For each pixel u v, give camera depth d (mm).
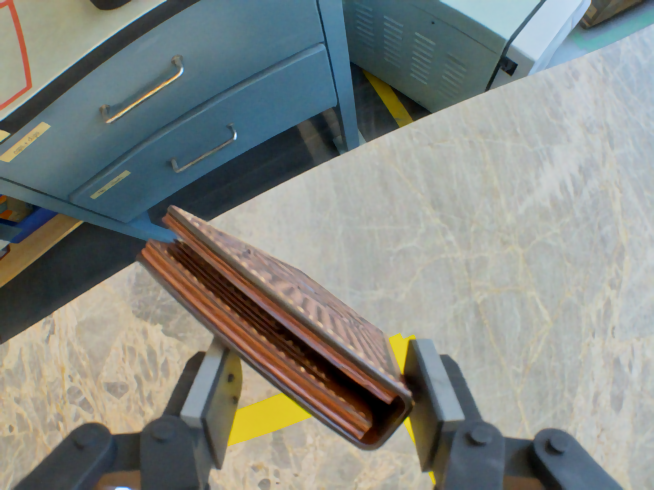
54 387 305
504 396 254
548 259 266
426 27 756
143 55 428
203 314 99
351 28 973
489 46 666
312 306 124
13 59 369
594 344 248
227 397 97
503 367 258
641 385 236
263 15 469
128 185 699
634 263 253
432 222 283
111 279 313
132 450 68
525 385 253
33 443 299
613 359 243
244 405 279
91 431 64
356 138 1053
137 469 63
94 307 311
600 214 264
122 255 1177
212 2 404
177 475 59
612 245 258
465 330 267
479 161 285
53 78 353
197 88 553
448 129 293
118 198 720
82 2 368
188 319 296
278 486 264
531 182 277
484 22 623
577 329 253
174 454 64
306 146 1146
